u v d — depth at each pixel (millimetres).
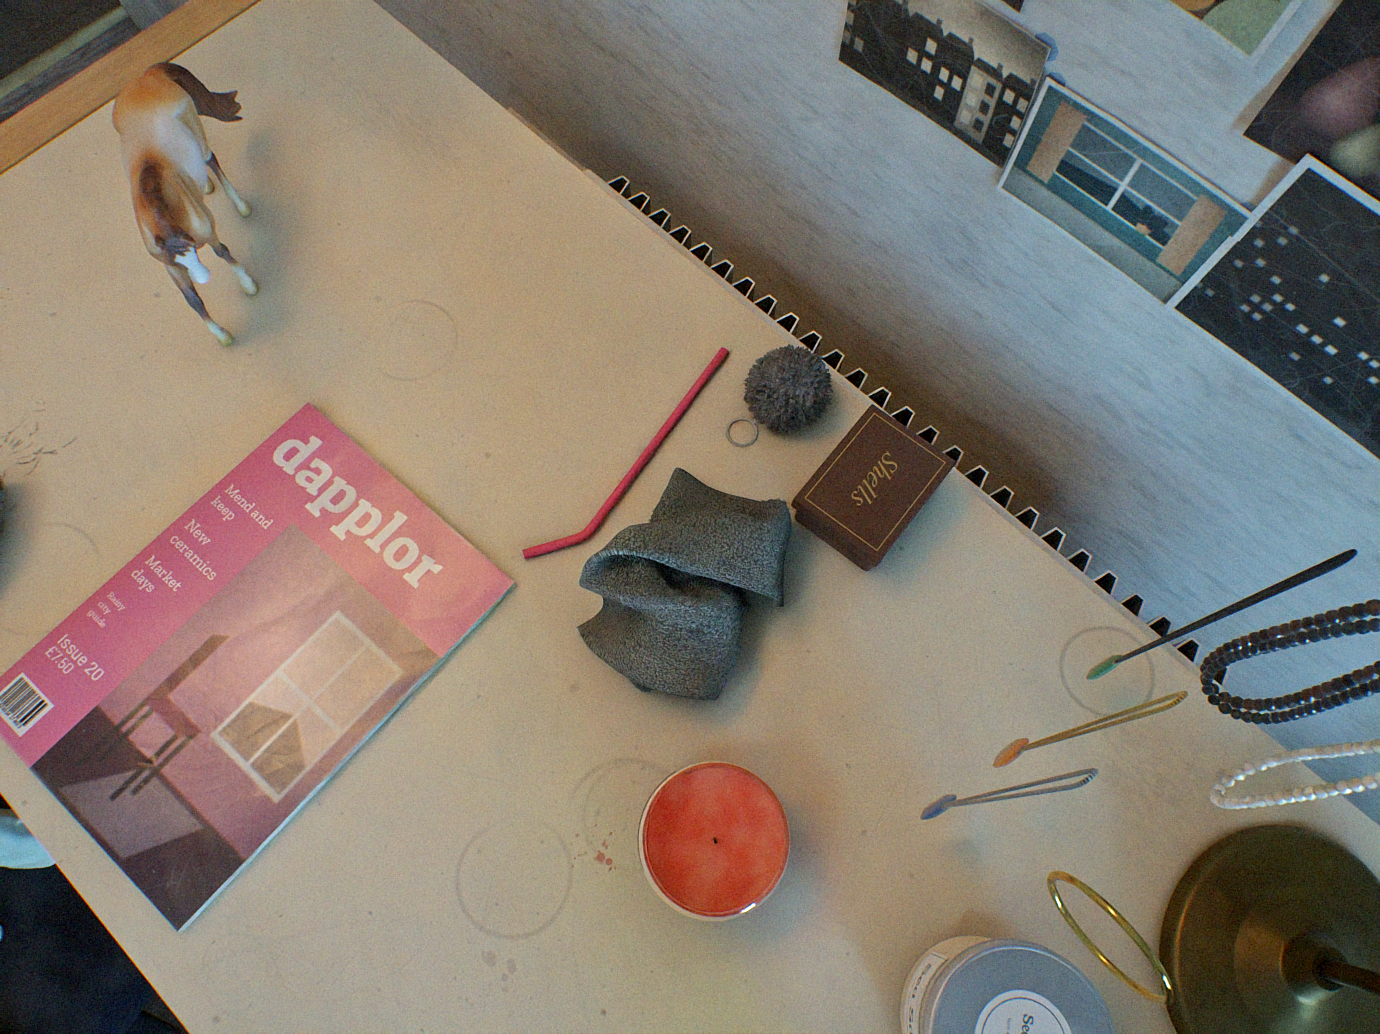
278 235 734
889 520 622
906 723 617
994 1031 480
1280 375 597
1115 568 901
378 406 687
